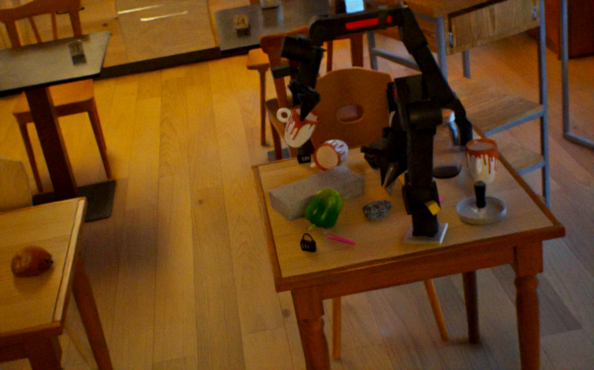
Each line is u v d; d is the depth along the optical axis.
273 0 4.342
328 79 3.036
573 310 3.069
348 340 3.107
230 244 3.851
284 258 2.186
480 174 2.353
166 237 3.997
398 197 2.384
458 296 3.246
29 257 2.279
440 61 3.197
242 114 5.239
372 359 2.992
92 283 3.727
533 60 5.322
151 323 3.389
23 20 5.968
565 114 4.239
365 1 3.522
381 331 3.125
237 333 3.245
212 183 4.439
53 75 3.886
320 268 2.119
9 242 2.489
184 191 4.404
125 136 5.202
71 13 4.710
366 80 3.042
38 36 4.734
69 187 4.347
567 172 3.982
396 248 2.149
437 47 3.183
